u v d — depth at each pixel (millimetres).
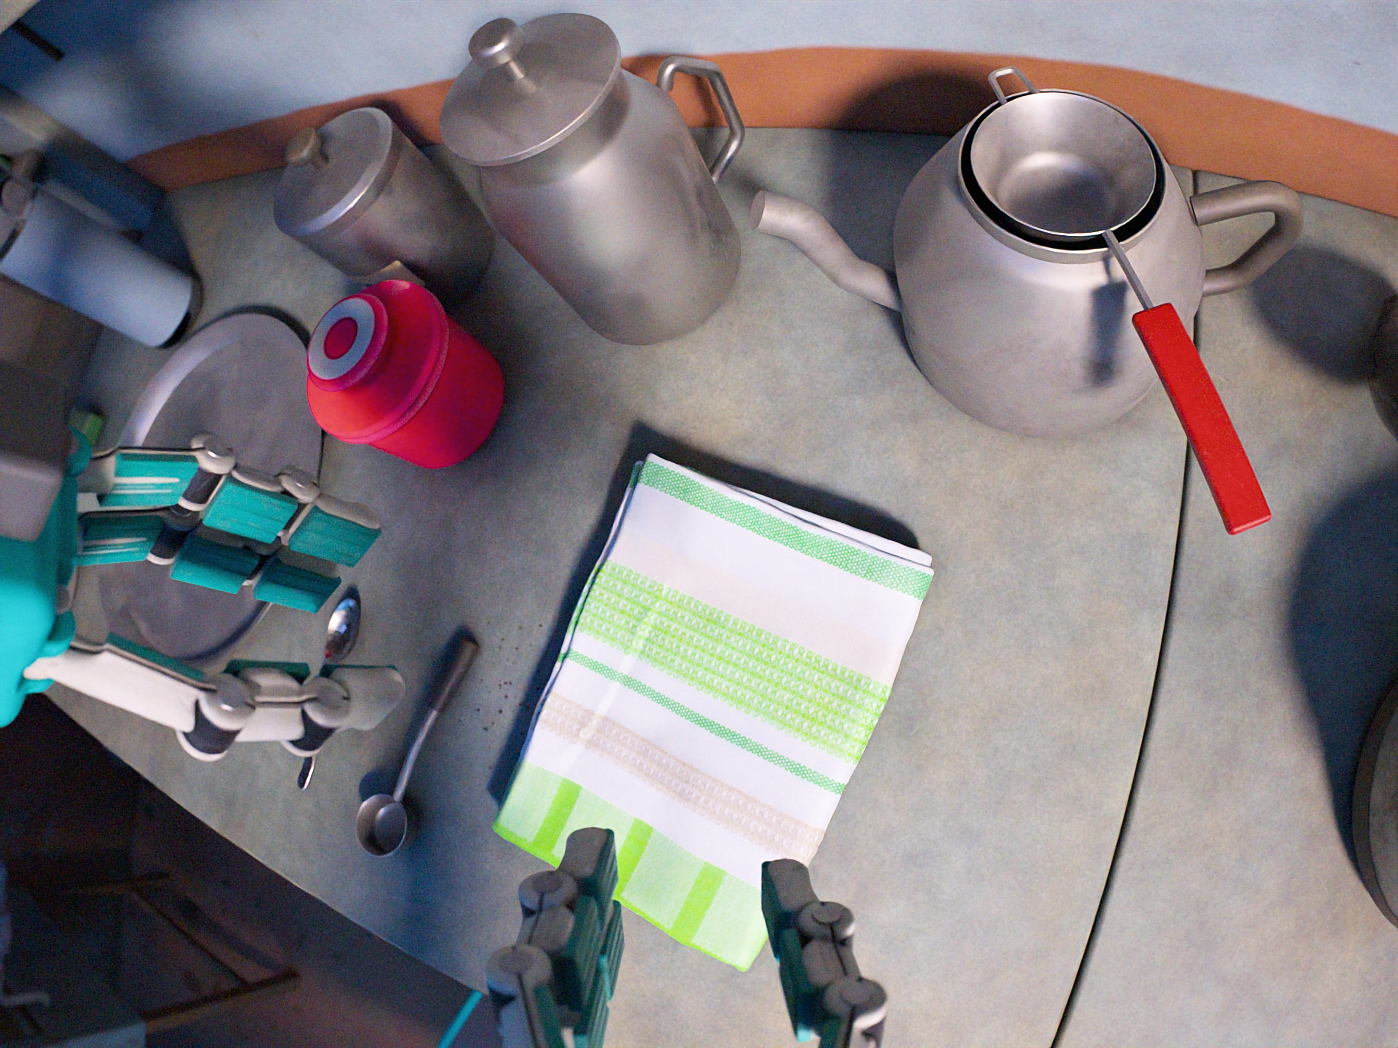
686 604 393
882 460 390
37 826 1397
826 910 182
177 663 156
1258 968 273
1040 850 324
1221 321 343
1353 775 278
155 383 600
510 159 293
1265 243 283
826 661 365
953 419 382
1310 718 292
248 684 170
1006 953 318
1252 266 298
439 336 395
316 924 1422
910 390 393
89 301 523
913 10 330
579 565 434
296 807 466
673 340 446
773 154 453
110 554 184
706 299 422
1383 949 250
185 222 682
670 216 352
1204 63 289
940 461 380
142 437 609
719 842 357
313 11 411
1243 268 303
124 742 544
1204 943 286
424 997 1308
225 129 578
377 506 493
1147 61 305
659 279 385
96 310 536
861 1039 142
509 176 314
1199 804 303
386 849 425
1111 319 268
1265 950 274
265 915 1472
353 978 1367
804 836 348
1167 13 271
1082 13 293
